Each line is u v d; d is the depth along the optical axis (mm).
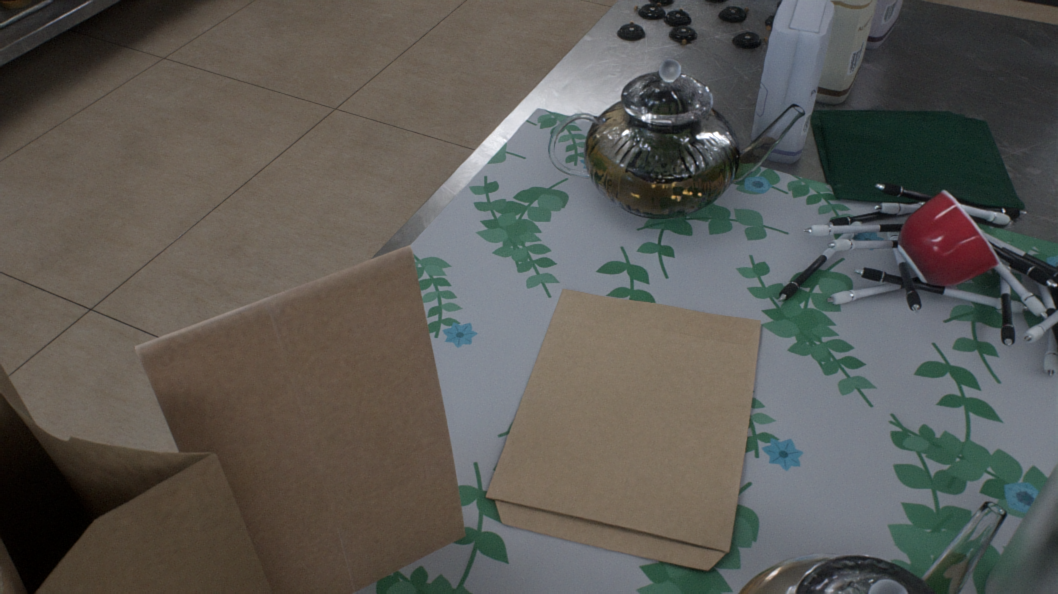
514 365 794
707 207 948
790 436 738
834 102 1079
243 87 2754
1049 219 931
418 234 924
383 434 579
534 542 671
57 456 427
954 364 791
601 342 808
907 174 979
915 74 1130
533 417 748
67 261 2202
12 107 2680
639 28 1208
